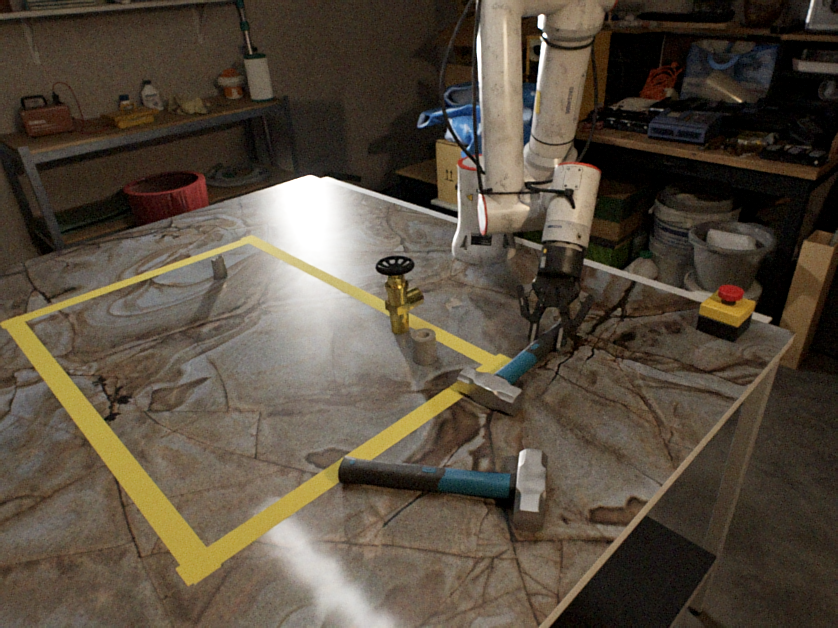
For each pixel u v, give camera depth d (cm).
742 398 92.6
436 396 94.6
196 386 99.9
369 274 133.2
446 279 129.4
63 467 84.7
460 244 136.3
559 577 66.1
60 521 76.2
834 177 260.3
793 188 203.6
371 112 374.8
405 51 377.3
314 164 358.5
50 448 88.3
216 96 300.2
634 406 90.4
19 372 106.0
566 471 79.6
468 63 332.4
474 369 100.4
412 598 64.7
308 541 71.8
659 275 260.7
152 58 277.8
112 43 264.6
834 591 148.3
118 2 261.0
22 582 68.7
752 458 188.0
